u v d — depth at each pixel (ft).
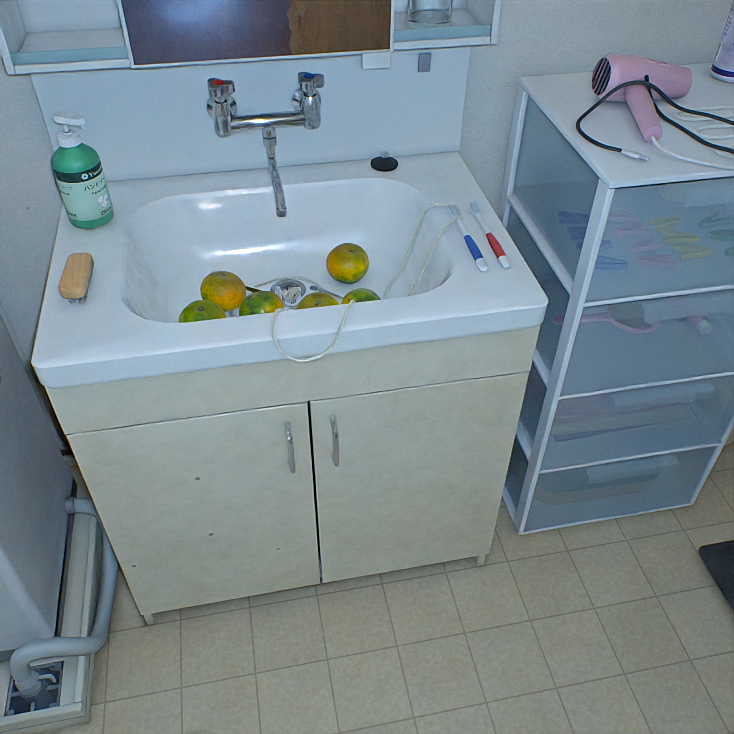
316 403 3.915
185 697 4.828
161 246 4.419
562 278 4.355
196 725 4.700
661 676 4.966
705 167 3.760
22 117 4.232
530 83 4.520
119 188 4.463
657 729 4.715
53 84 4.067
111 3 3.901
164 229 4.423
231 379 3.674
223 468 4.121
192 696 4.833
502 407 4.250
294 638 5.132
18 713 4.836
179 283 4.472
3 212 4.597
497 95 4.730
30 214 4.642
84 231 4.115
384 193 4.606
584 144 3.933
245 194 4.478
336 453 4.048
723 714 4.788
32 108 4.209
